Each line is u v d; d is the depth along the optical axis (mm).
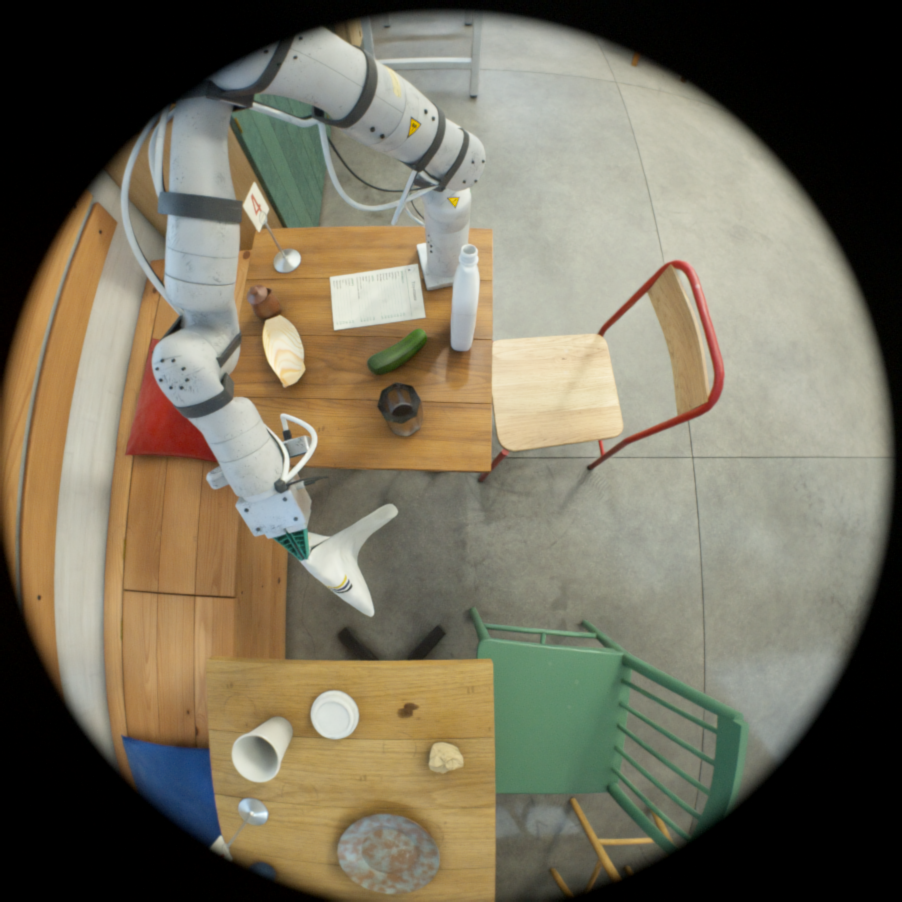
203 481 1112
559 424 1136
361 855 686
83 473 1004
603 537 1529
